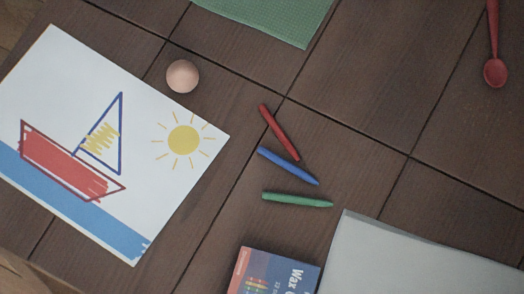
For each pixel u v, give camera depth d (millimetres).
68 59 1362
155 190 1290
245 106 1335
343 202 1283
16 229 1275
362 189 1289
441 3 1389
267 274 1226
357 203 1282
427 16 1381
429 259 1251
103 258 1260
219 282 1246
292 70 1354
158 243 1266
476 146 1309
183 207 1283
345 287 1239
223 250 1261
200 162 1304
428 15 1382
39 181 1298
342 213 1275
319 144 1313
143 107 1335
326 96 1338
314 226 1271
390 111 1329
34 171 1303
